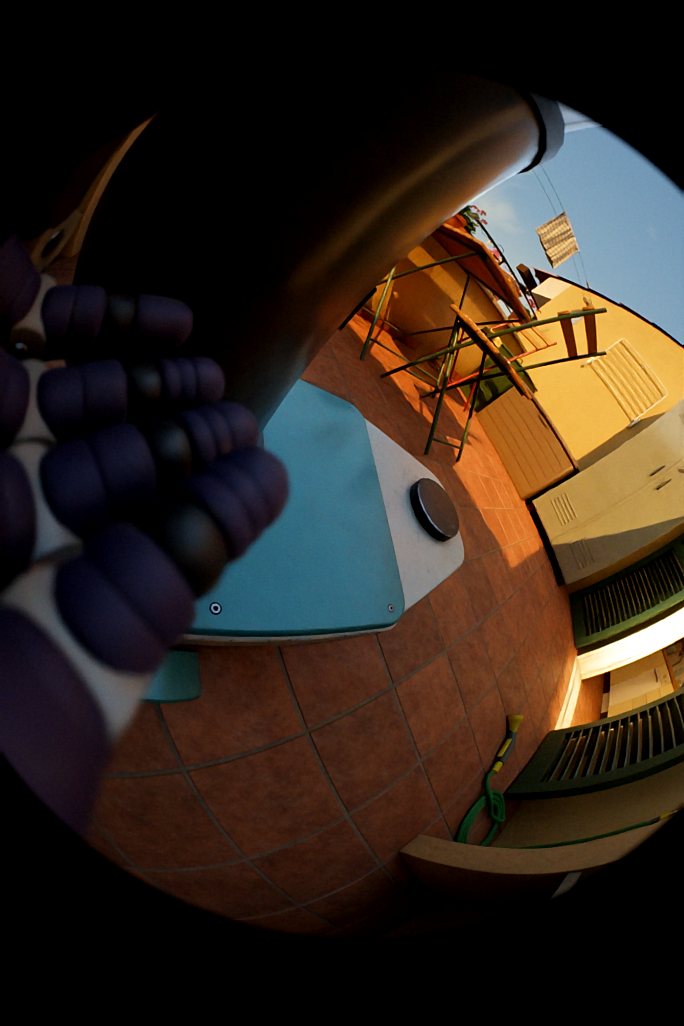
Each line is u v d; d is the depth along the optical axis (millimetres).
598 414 1707
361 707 396
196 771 187
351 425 371
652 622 1030
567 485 1607
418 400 1316
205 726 238
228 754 231
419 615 601
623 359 1440
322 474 289
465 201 61
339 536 263
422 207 56
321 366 862
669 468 1024
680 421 926
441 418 1418
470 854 150
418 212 58
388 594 267
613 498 1354
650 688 1185
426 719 456
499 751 504
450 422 1498
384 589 267
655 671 1298
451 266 1271
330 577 234
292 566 215
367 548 280
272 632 177
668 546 1163
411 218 61
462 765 429
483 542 1021
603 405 1664
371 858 185
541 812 325
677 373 1056
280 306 77
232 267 55
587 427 1791
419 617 597
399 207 53
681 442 937
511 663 765
